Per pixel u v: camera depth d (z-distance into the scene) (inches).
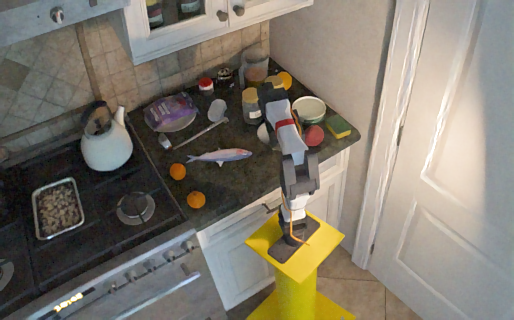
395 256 69.43
